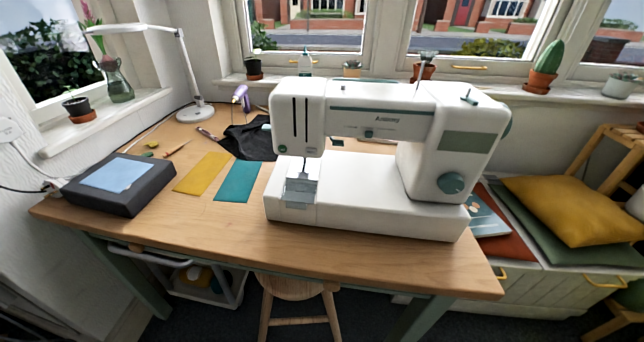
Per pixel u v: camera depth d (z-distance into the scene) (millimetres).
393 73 936
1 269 416
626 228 546
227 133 709
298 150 369
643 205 617
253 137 716
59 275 529
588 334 695
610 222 560
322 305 880
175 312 853
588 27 724
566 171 864
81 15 668
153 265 708
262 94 979
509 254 600
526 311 743
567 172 859
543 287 662
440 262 354
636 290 592
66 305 544
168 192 504
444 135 302
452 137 301
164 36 852
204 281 786
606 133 726
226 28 954
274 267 366
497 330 773
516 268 592
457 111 285
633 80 675
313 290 562
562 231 584
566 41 759
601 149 841
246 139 696
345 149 652
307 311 861
